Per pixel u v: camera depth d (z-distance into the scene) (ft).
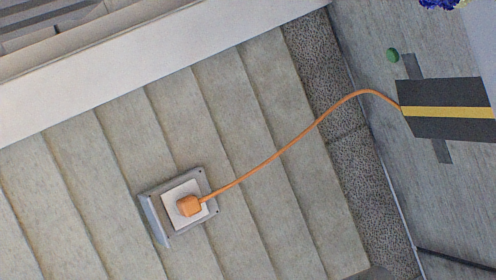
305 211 6.176
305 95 6.077
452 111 5.255
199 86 5.743
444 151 5.594
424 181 6.001
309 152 6.136
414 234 6.483
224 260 5.934
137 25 5.911
